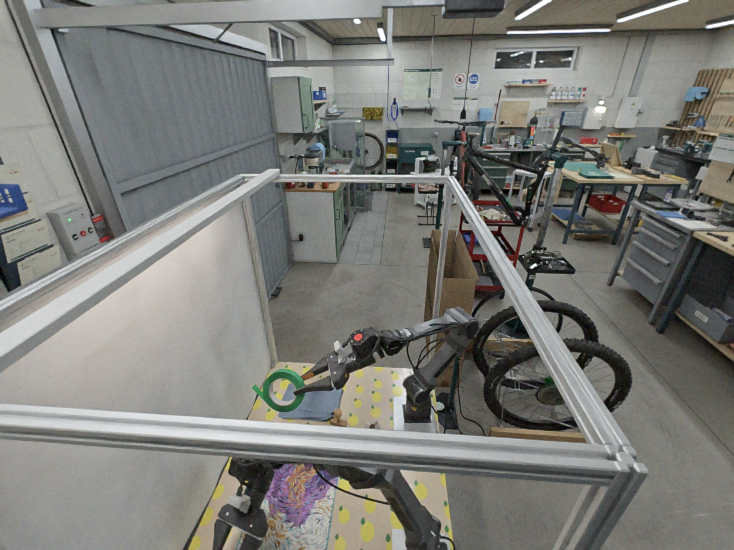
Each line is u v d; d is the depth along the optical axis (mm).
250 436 259
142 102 1645
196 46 2064
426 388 1110
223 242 1019
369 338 936
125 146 1557
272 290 3473
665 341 2790
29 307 450
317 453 253
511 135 6309
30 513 485
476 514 1668
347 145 5278
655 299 2930
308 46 4629
